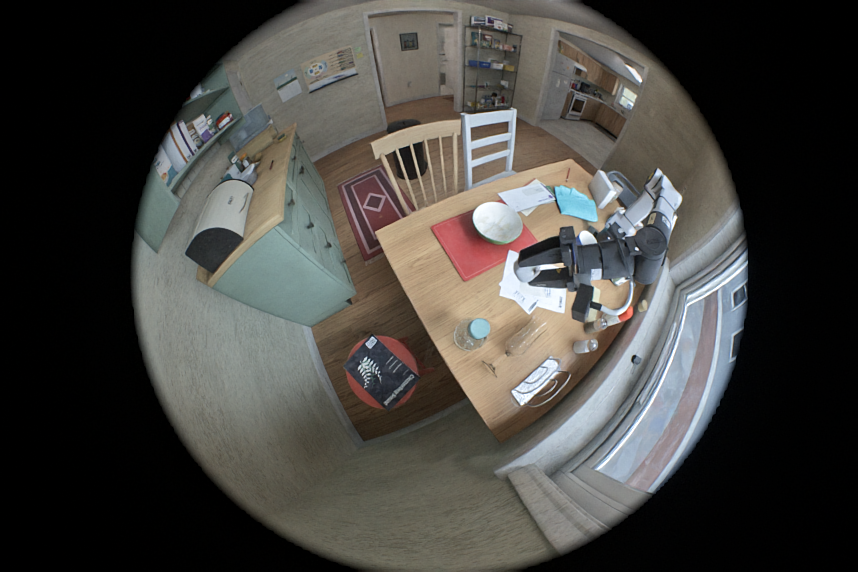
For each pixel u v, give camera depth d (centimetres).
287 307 87.4
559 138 231.1
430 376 108.9
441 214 63.0
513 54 149.8
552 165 76.7
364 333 120.3
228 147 55.6
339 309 124.5
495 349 45.7
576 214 61.2
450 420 79.5
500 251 56.1
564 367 42.1
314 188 125.2
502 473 22.9
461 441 51.7
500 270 54.3
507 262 54.8
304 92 117.2
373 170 188.0
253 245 47.7
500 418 38.1
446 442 55.9
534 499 12.0
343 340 118.2
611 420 23.6
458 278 53.7
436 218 62.4
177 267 20.5
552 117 257.8
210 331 33.8
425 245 58.3
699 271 21.4
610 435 19.9
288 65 66.1
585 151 220.7
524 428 36.3
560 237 23.1
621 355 31.4
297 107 129.7
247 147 68.4
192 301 27.5
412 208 160.8
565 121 280.8
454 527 11.2
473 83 212.5
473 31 109.6
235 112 35.4
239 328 53.2
